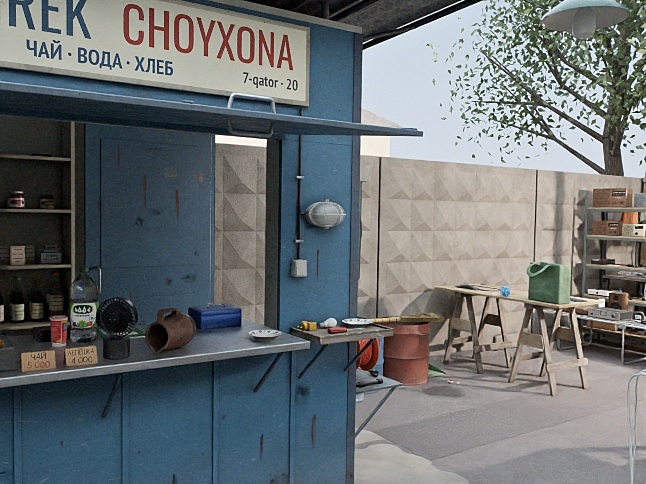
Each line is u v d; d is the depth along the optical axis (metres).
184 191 4.087
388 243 5.758
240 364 2.579
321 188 2.757
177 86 2.343
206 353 2.215
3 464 2.099
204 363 2.489
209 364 2.501
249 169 4.898
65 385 2.197
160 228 3.998
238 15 2.466
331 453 2.864
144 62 2.269
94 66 2.172
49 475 2.183
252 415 2.623
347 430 2.904
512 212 6.704
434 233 6.077
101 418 2.273
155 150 3.951
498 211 6.564
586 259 7.498
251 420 2.621
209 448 2.520
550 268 4.982
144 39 2.264
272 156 3.467
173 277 4.074
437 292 6.142
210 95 2.444
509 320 6.771
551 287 4.987
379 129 1.828
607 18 2.281
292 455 2.736
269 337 2.430
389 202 5.739
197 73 2.383
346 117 2.812
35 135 3.695
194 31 2.368
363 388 3.027
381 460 3.632
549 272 5.009
